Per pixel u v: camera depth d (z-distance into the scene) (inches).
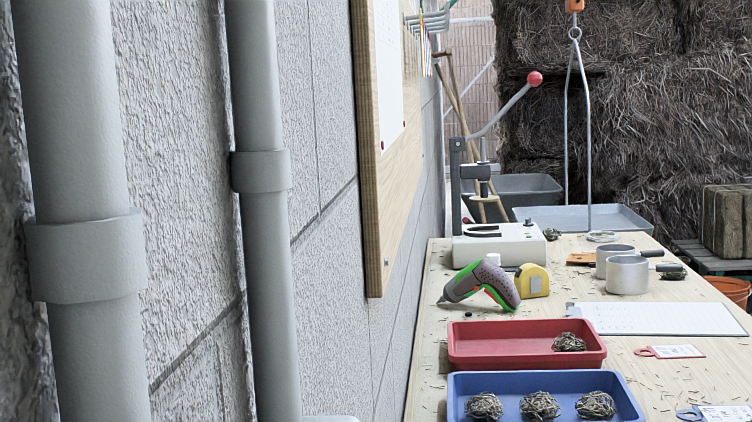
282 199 12.90
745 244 169.92
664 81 193.94
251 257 12.89
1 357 6.30
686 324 60.39
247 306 13.74
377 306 35.86
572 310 64.40
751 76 188.32
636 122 194.60
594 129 203.05
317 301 20.60
